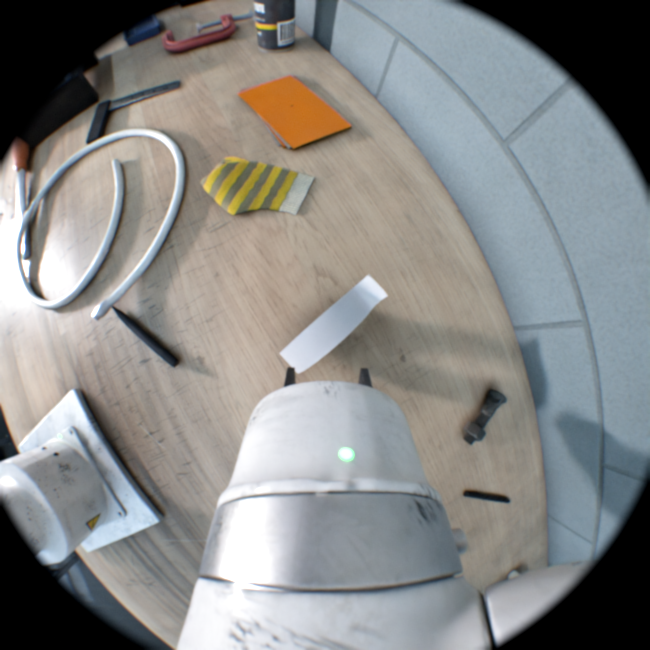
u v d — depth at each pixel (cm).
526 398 25.0
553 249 15.9
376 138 24.4
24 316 18.5
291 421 7.8
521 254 19.8
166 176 21.5
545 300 19.1
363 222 23.5
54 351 19.1
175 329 21.1
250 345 21.8
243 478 6.2
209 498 20.5
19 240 17.2
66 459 15.3
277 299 22.2
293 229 22.7
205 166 22.0
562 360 19.1
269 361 21.9
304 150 23.3
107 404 19.8
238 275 22.0
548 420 23.2
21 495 9.6
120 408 20.0
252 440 7.8
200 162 22.0
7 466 10.1
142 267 20.1
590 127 7.6
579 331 16.1
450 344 23.9
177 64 22.1
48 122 17.2
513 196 17.3
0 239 17.8
